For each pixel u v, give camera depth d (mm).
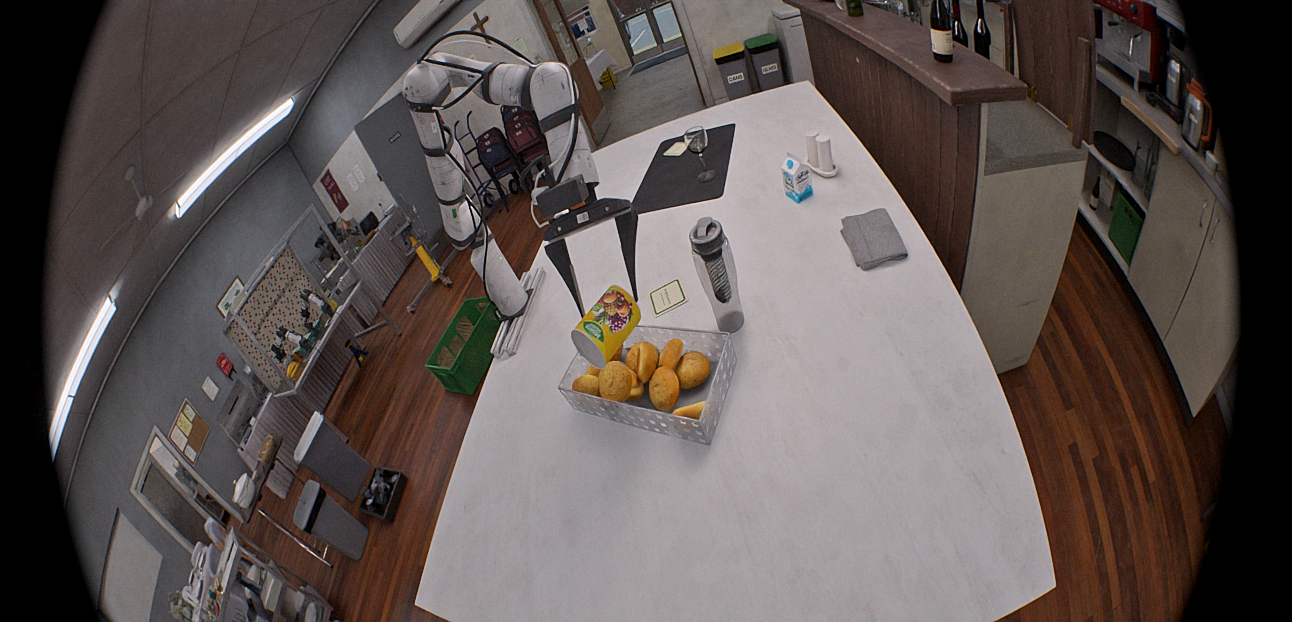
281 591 1180
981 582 300
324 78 3935
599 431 779
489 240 1023
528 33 3684
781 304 790
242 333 2464
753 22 3330
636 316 647
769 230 961
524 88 596
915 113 939
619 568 572
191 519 2567
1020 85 473
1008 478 356
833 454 545
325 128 4519
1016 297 849
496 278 1070
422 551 1740
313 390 3557
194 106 1247
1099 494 520
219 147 2217
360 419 3021
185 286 2650
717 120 1583
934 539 381
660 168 1460
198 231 2872
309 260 5247
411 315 3964
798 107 1382
